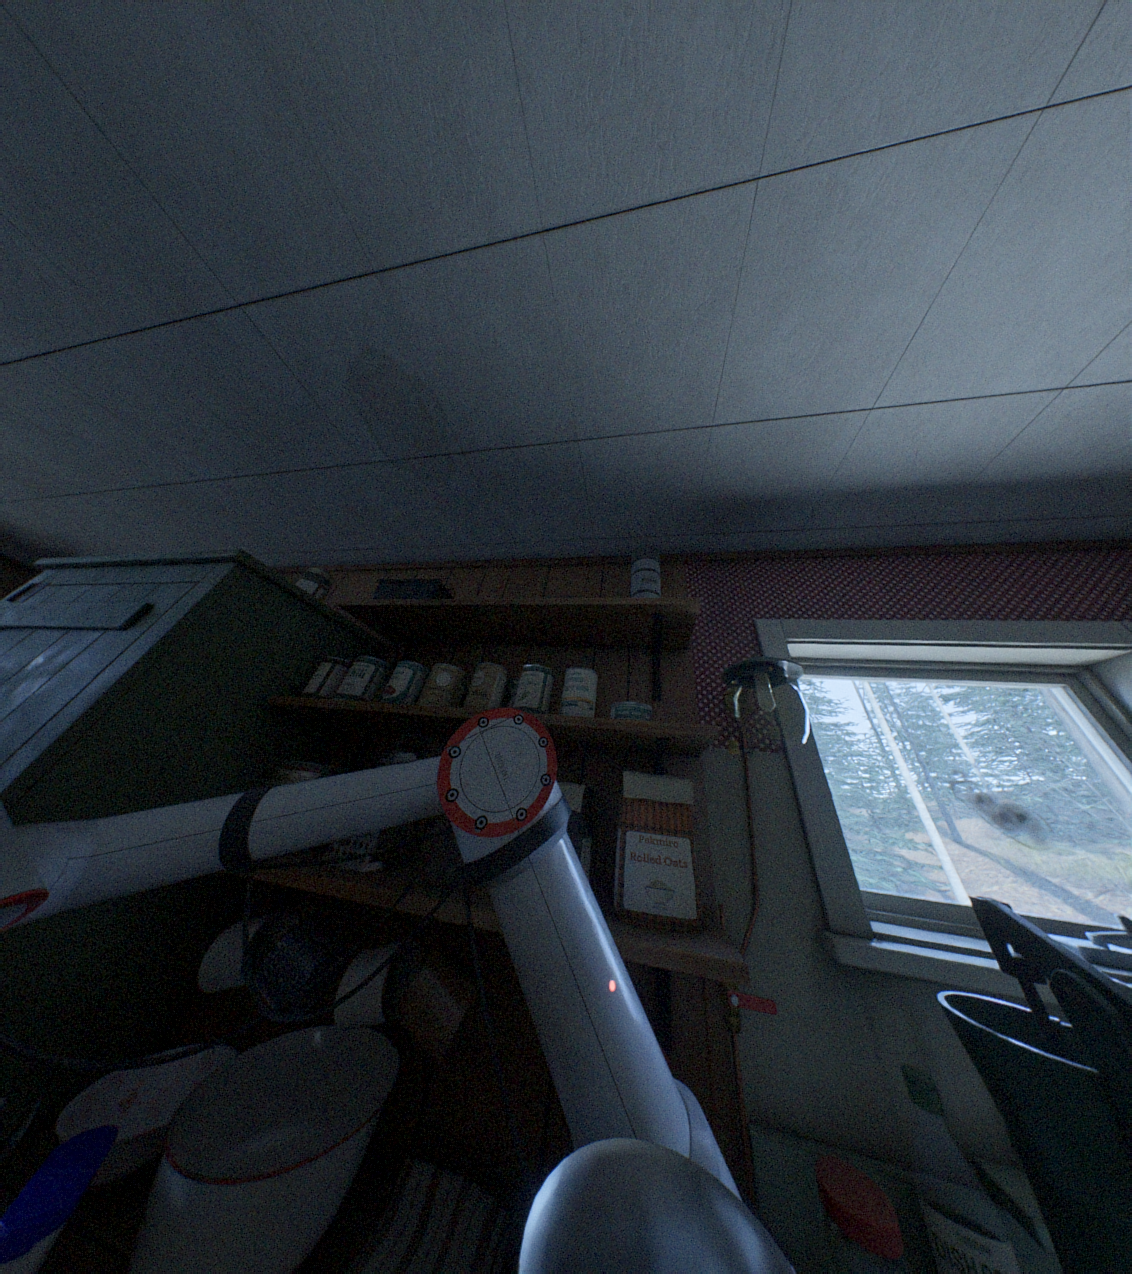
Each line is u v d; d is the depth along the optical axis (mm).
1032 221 421
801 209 433
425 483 892
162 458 916
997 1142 382
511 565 1115
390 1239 357
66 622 584
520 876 272
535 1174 418
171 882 298
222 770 614
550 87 378
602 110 387
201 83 400
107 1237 338
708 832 599
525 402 682
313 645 783
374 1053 471
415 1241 356
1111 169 384
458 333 591
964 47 335
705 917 500
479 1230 355
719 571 963
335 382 688
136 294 592
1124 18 315
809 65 351
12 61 401
